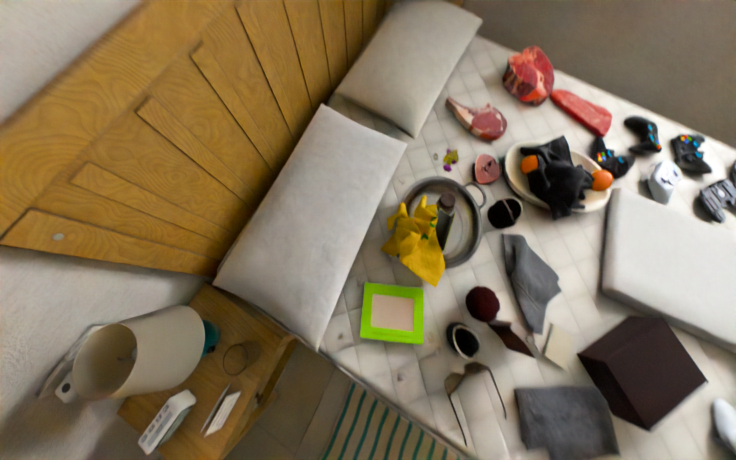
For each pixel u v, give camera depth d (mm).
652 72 1126
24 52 291
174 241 592
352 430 1092
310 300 595
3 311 370
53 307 429
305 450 1074
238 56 541
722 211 776
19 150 303
